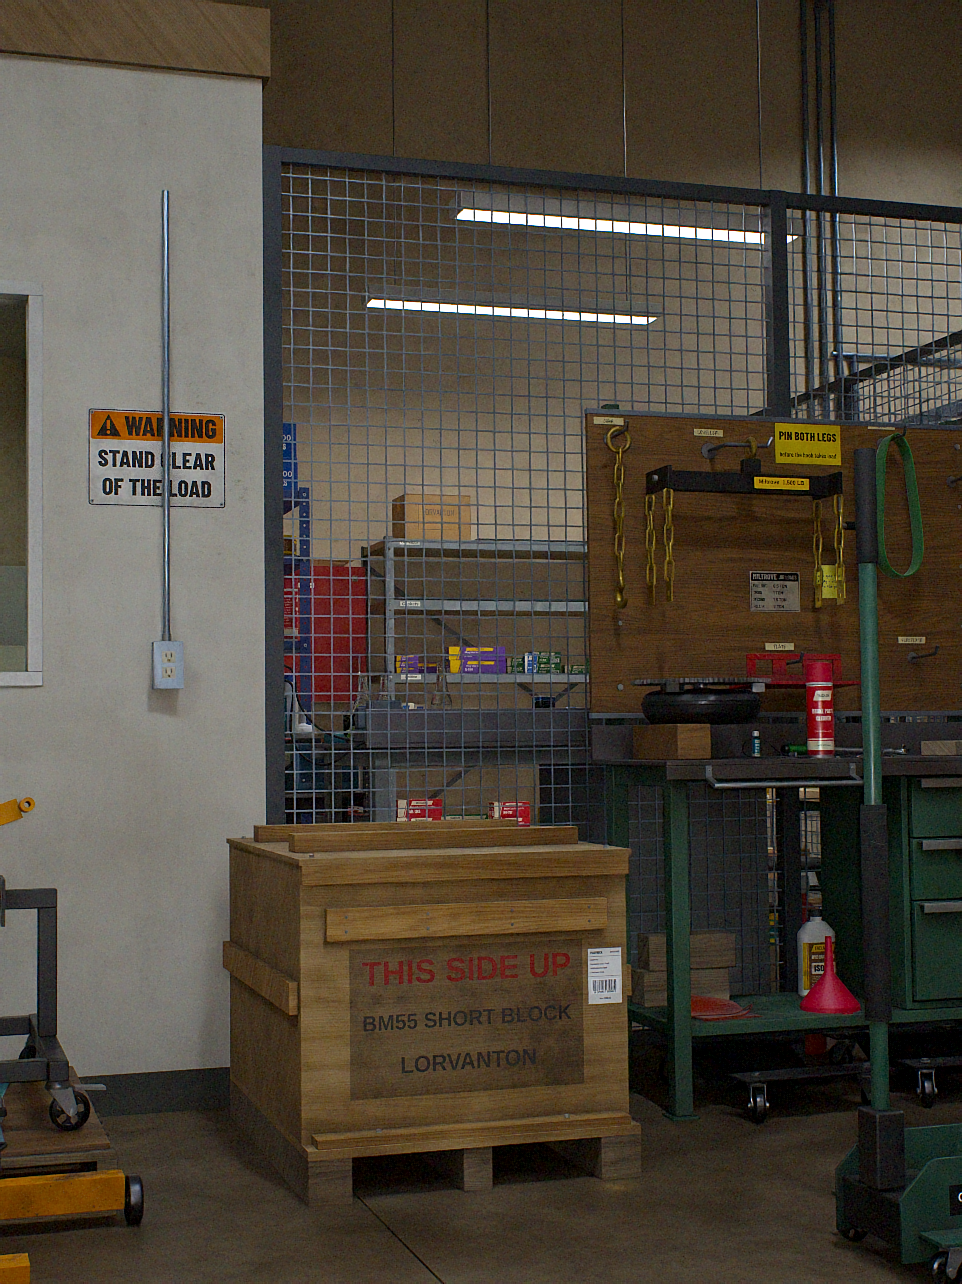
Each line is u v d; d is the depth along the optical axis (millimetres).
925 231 9250
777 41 9052
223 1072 4449
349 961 3598
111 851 4401
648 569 4715
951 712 5026
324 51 8329
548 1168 3776
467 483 8420
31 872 4341
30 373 4402
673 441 4817
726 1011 4411
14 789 4340
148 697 4450
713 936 4626
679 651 4788
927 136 9286
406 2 8465
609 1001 3760
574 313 7341
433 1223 3357
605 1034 3753
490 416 8473
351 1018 3592
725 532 4848
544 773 5450
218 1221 3389
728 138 8937
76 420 4435
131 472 4467
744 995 4745
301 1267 3085
